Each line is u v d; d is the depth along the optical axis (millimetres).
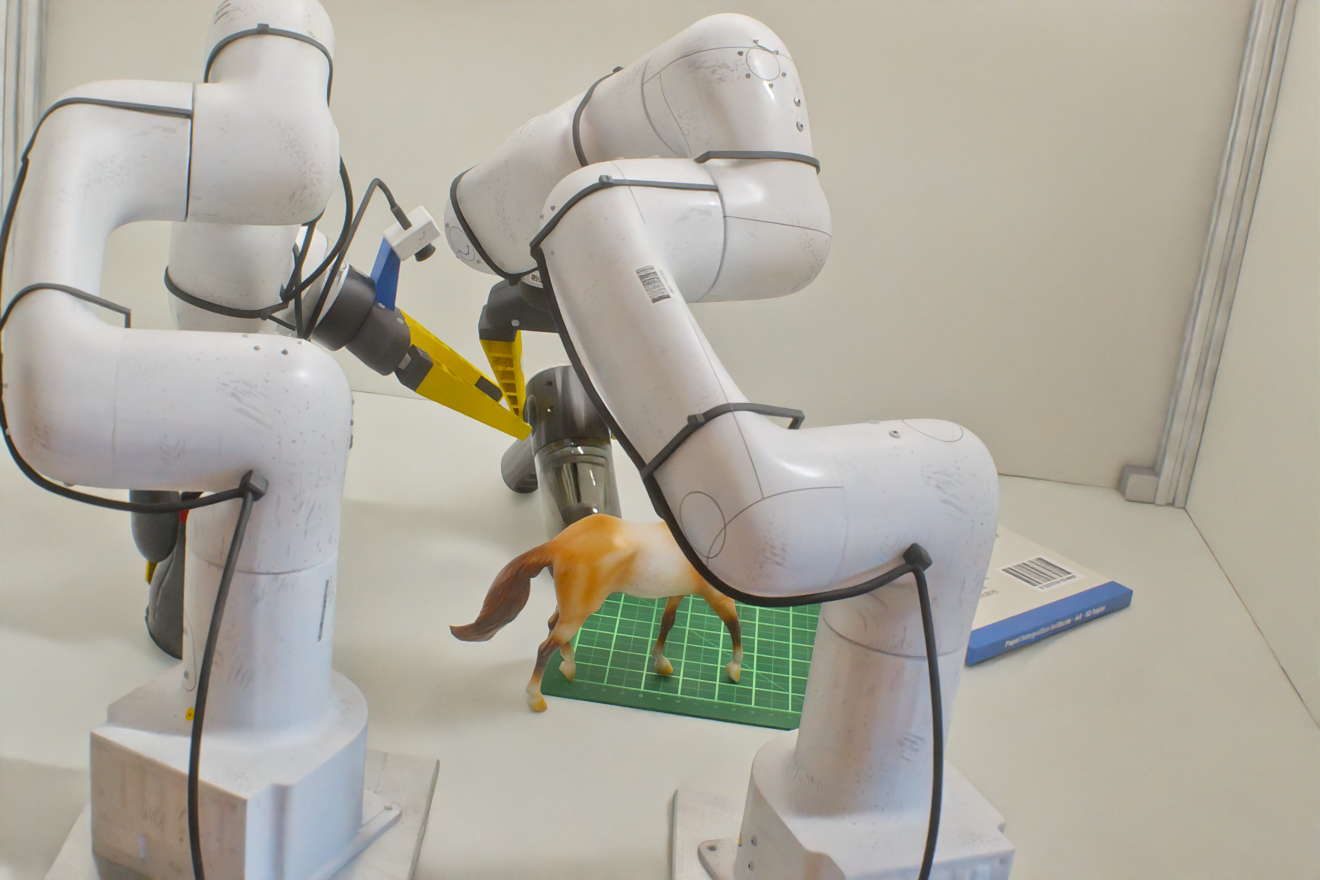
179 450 863
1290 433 1424
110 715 939
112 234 1632
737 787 1119
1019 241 1620
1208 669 1358
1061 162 1595
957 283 1635
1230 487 1553
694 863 1015
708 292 992
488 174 1127
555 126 1096
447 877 989
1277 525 1427
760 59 1007
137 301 1654
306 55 1037
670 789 1107
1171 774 1199
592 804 1079
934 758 821
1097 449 1688
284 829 908
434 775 1067
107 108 978
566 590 1136
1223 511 1564
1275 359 1479
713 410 850
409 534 1403
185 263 1152
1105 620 1419
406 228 1294
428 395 1292
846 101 1580
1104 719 1262
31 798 999
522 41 1567
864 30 1558
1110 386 1666
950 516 879
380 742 1112
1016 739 1220
